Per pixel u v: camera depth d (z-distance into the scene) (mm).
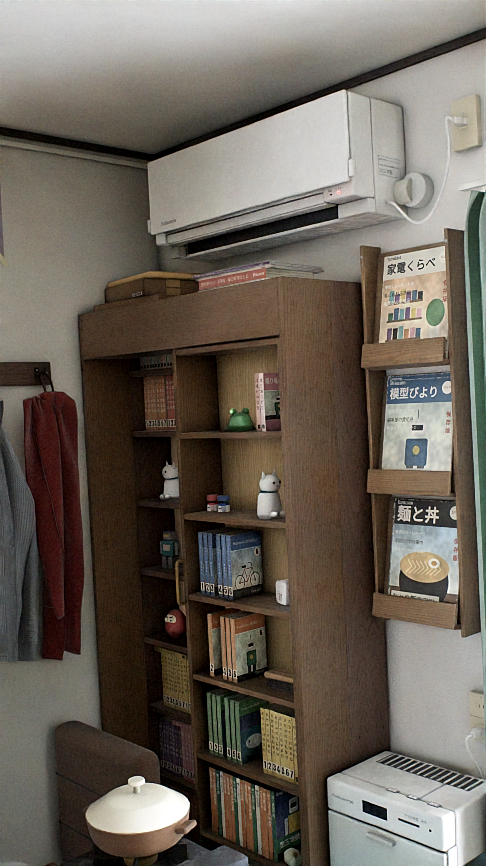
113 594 2907
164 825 1904
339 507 2322
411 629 2391
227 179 2468
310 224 2393
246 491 2560
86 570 2872
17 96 2423
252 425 2426
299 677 2225
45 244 2784
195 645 2557
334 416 2312
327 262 2530
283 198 2325
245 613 2494
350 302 2360
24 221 2735
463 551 2181
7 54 2134
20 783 2704
